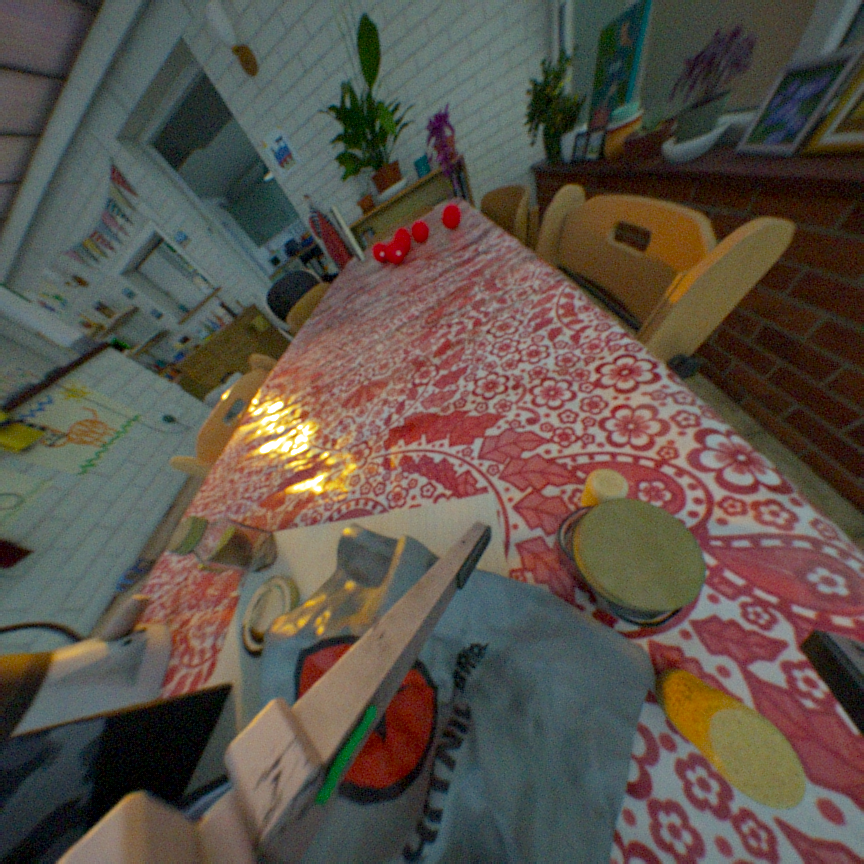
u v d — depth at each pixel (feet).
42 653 0.598
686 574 0.191
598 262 1.357
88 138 4.478
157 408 4.134
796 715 0.254
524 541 0.520
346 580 0.633
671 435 0.488
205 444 1.830
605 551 0.226
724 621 0.325
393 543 0.634
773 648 0.289
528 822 0.258
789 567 0.314
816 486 1.831
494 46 3.951
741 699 0.280
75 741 0.368
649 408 0.542
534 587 0.443
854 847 0.200
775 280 1.798
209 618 0.769
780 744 0.190
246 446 1.454
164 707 0.471
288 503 0.944
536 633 0.407
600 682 0.341
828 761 0.229
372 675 0.176
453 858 0.296
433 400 0.925
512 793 0.278
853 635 0.259
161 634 0.781
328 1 3.519
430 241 2.576
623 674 0.329
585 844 0.256
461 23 3.748
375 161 4.841
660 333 0.830
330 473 0.937
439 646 0.419
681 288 0.720
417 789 0.317
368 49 3.297
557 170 4.272
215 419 1.996
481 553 0.328
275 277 8.777
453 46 3.946
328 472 0.946
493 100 4.490
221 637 0.702
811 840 0.211
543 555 0.488
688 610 0.350
